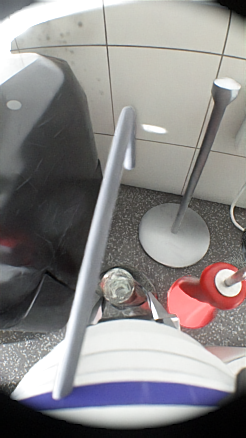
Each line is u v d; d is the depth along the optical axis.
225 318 0.306
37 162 0.151
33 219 0.159
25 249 0.156
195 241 0.375
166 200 0.447
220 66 0.223
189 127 0.308
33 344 0.295
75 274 0.286
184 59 0.230
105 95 0.302
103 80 0.282
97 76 0.279
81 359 0.053
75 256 0.272
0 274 0.137
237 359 0.146
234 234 0.392
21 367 0.274
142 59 0.244
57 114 0.168
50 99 0.159
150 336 0.064
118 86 0.285
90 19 0.216
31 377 0.054
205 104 0.270
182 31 0.204
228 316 0.308
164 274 0.354
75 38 0.240
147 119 0.318
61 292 0.244
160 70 0.250
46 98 0.155
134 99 0.295
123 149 0.053
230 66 0.220
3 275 0.140
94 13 0.209
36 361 0.280
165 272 0.356
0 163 0.123
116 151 0.052
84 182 0.244
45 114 0.155
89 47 0.247
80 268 0.302
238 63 0.213
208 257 0.368
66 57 0.265
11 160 0.130
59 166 0.181
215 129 0.188
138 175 0.436
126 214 0.430
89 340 0.064
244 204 0.415
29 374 0.058
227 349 0.184
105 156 0.416
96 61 0.261
